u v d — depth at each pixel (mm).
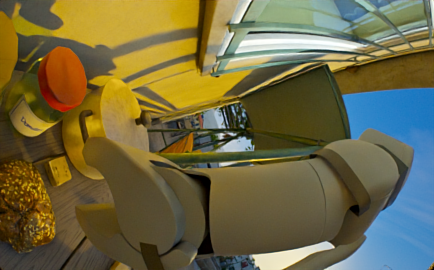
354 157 71
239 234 66
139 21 173
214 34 228
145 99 728
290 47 473
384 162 56
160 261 57
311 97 871
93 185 229
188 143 1138
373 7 91
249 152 593
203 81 737
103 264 150
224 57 336
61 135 171
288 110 1216
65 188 151
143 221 67
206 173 91
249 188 77
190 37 281
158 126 3798
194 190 81
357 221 58
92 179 232
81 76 125
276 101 1325
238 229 67
